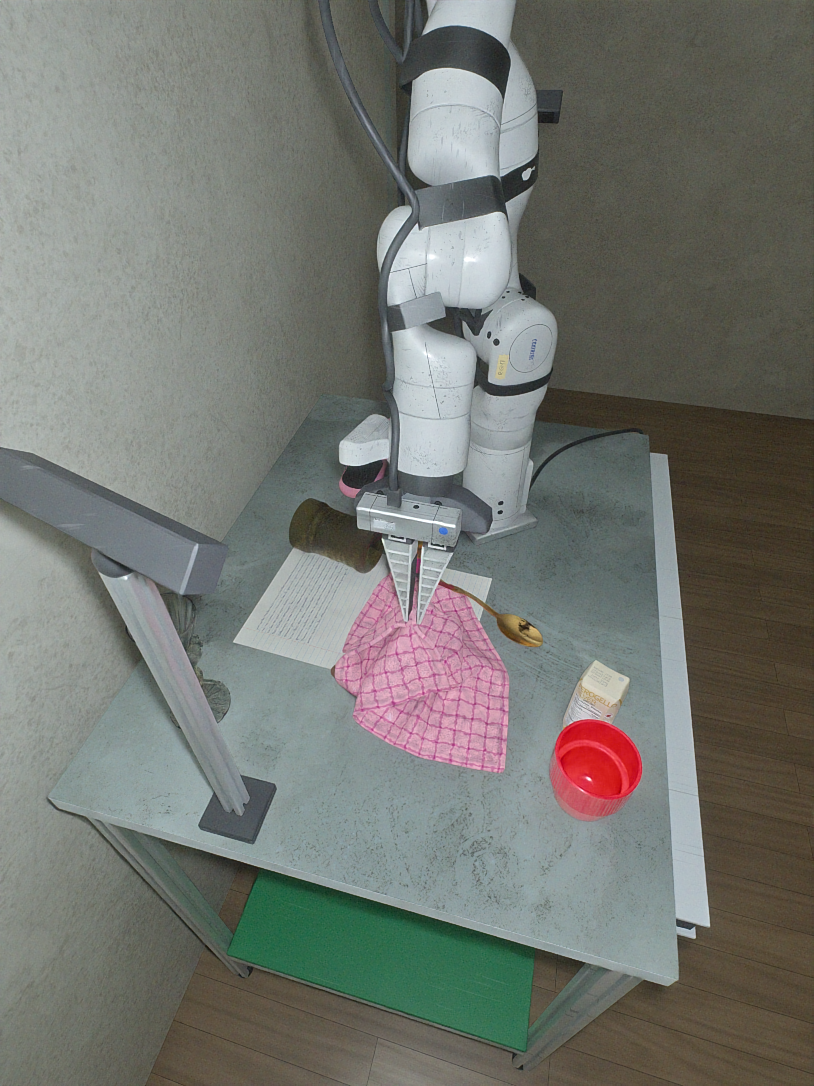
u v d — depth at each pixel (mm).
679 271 2499
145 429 812
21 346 603
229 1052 1188
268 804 623
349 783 646
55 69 585
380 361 1832
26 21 548
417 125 443
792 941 1309
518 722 695
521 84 541
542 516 950
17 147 561
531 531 925
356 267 1488
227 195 901
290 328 1189
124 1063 1062
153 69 710
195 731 495
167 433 861
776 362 2640
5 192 557
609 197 2388
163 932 1118
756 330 2574
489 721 690
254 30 894
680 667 749
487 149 437
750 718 1691
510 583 849
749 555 2148
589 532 922
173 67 742
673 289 2551
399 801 632
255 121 939
